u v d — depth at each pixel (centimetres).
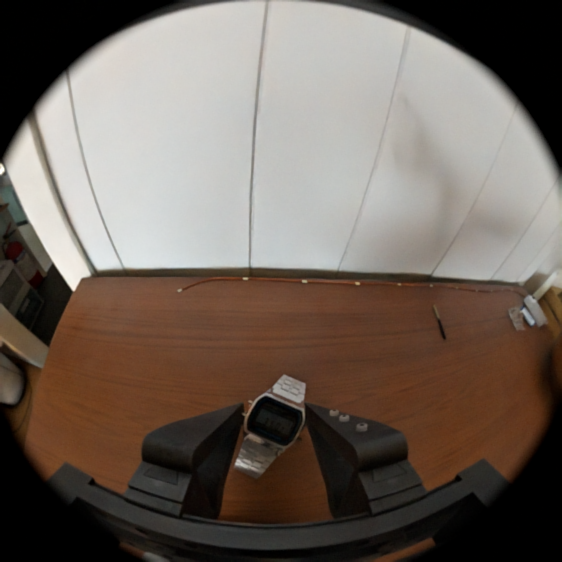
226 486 10.2
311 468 11.6
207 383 15.2
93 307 17.8
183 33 6.3
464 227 20.3
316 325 19.6
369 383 16.2
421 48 6.7
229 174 15.9
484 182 15.2
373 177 16.5
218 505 6.1
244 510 9.1
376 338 19.2
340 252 23.2
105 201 15.5
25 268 78.0
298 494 10.2
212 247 21.6
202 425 7.5
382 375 16.7
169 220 18.5
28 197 11.0
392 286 23.9
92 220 16.6
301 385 13.1
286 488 10.5
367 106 11.6
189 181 15.9
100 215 16.5
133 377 14.3
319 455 8.7
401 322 20.6
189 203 17.5
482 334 20.2
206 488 6.5
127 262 21.7
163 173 14.9
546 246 21.9
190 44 7.1
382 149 14.4
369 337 19.2
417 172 15.6
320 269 25.0
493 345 19.0
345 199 18.3
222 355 16.9
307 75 9.9
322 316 20.3
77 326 16.0
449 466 10.4
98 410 11.6
